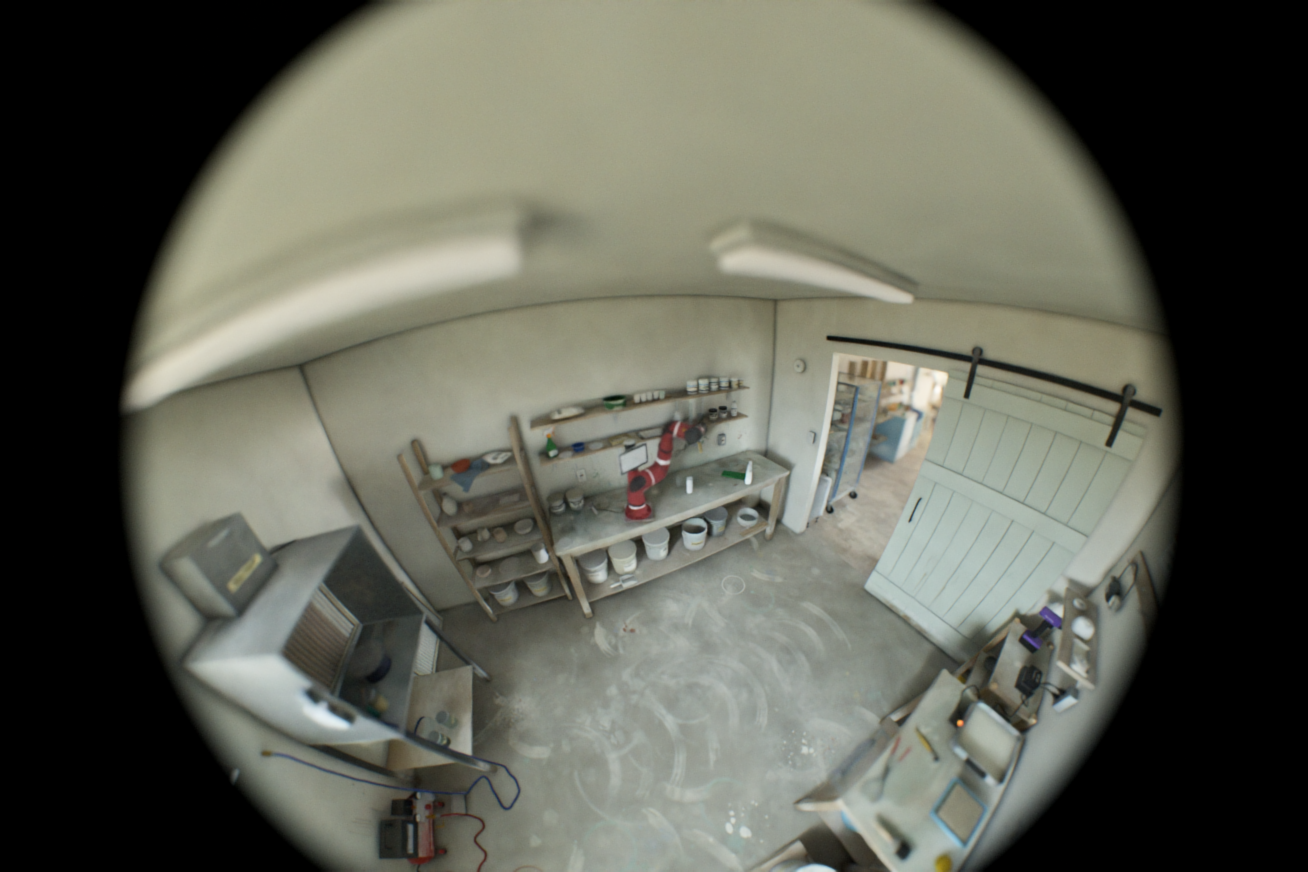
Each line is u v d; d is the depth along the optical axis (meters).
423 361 1.473
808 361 2.273
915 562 1.604
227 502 0.517
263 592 0.491
